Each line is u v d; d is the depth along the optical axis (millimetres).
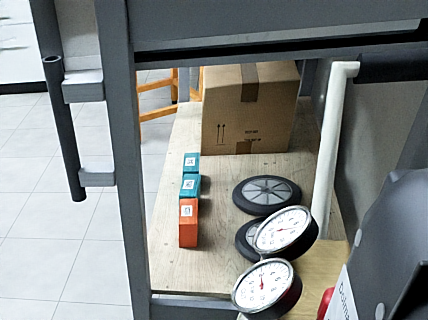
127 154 730
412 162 643
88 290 1411
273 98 1253
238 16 563
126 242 873
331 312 232
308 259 374
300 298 345
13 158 2150
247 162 1358
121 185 777
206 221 1175
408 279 153
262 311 315
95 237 1605
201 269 1046
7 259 1584
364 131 1169
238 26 571
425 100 606
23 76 2635
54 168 2020
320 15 545
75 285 1436
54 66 651
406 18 529
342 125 1388
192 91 2090
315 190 411
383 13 530
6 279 1505
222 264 1048
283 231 360
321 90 1724
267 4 548
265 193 1180
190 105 1712
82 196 818
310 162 1310
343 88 381
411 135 643
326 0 533
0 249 1633
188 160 1266
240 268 1030
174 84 2246
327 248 381
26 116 2503
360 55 375
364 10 532
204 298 1317
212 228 1150
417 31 596
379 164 1043
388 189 188
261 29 569
